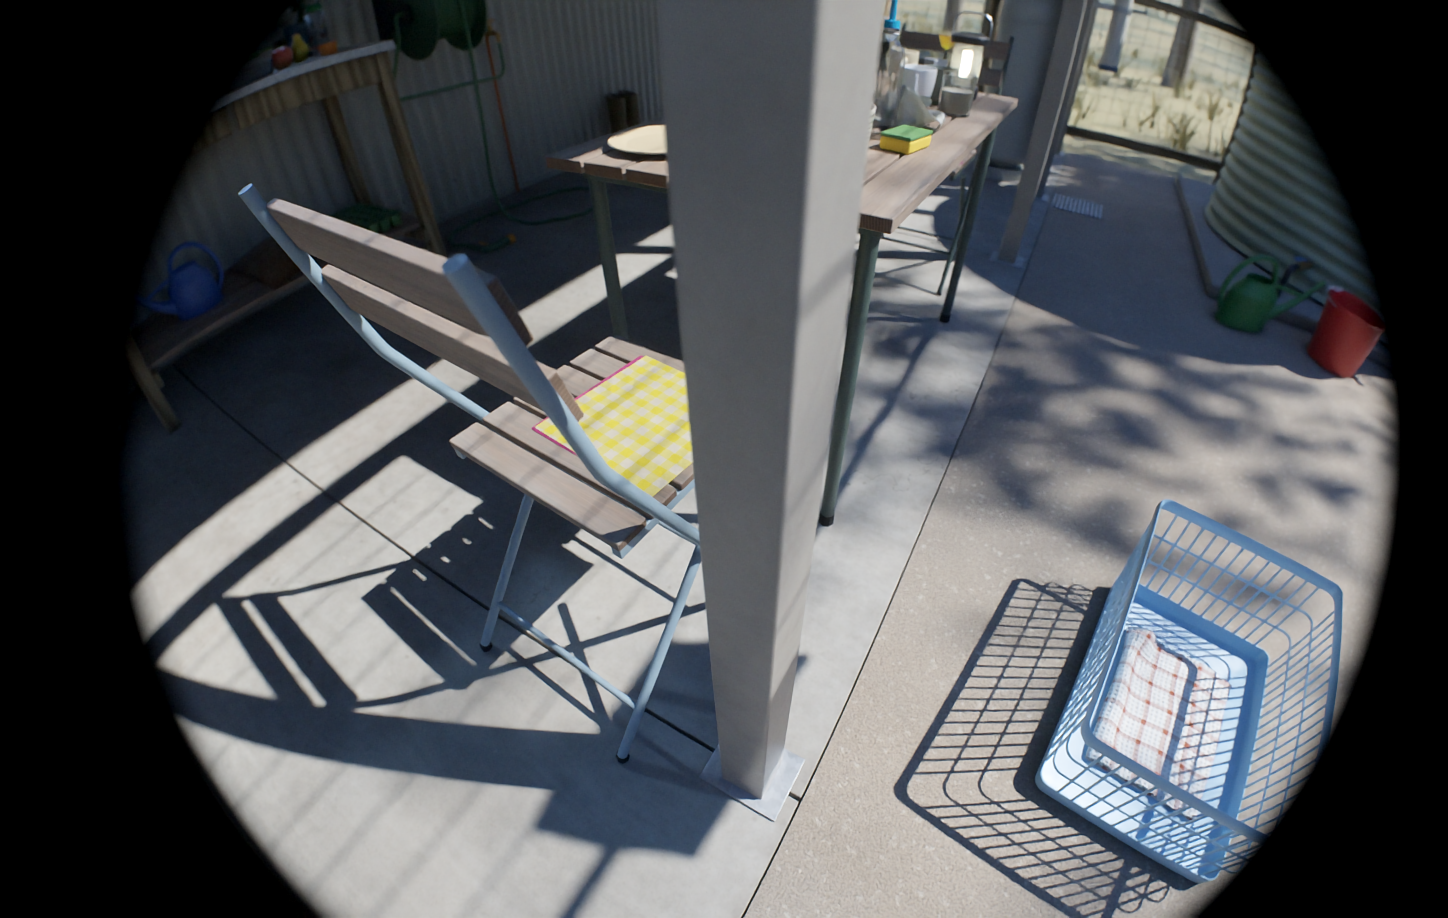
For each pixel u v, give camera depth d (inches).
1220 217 102.51
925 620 43.42
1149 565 47.15
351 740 35.13
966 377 67.61
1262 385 68.44
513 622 42.68
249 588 43.54
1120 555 48.01
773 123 8.58
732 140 9.09
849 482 54.32
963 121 47.75
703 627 42.74
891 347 72.29
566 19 111.12
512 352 14.85
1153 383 67.79
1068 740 30.07
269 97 55.35
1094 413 62.96
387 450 56.76
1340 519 50.68
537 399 16.55
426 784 33.51
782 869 30.93
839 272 11.80
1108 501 52.83
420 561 46.93
